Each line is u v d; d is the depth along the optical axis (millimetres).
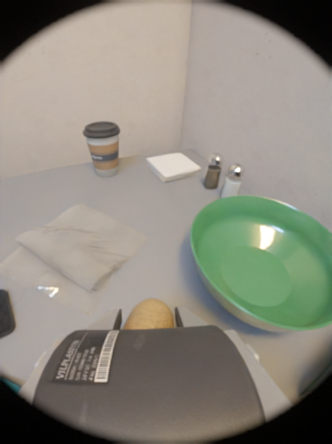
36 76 451
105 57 489
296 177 364
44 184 478
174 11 465
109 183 492
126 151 696
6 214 389
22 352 208
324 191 319
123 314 255
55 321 241
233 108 465
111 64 506
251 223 358
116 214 404
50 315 246
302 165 346
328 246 279
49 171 528
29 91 466
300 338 235
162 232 372
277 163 396
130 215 404
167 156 584
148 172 542
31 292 268
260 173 444
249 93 409
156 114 653
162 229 378
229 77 446
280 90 341
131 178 514
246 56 382
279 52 312
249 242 348
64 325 239
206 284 234
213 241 330
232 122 482
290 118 341
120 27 452
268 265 316
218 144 554
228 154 527
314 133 308
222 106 498
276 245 337
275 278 297
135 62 526
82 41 442
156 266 314
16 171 581
